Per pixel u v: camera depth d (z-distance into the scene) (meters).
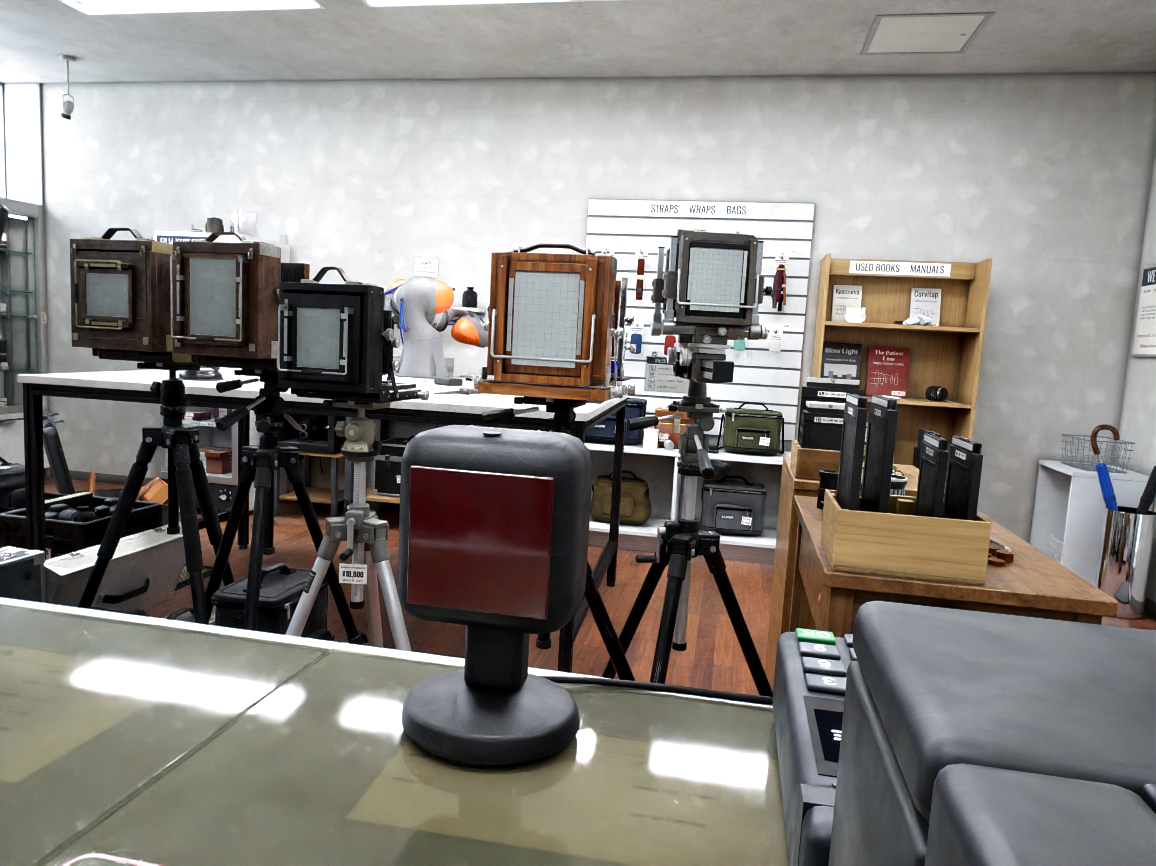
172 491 2.085
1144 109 3.996
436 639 2.928
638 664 2.797
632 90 4.467
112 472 5.380
